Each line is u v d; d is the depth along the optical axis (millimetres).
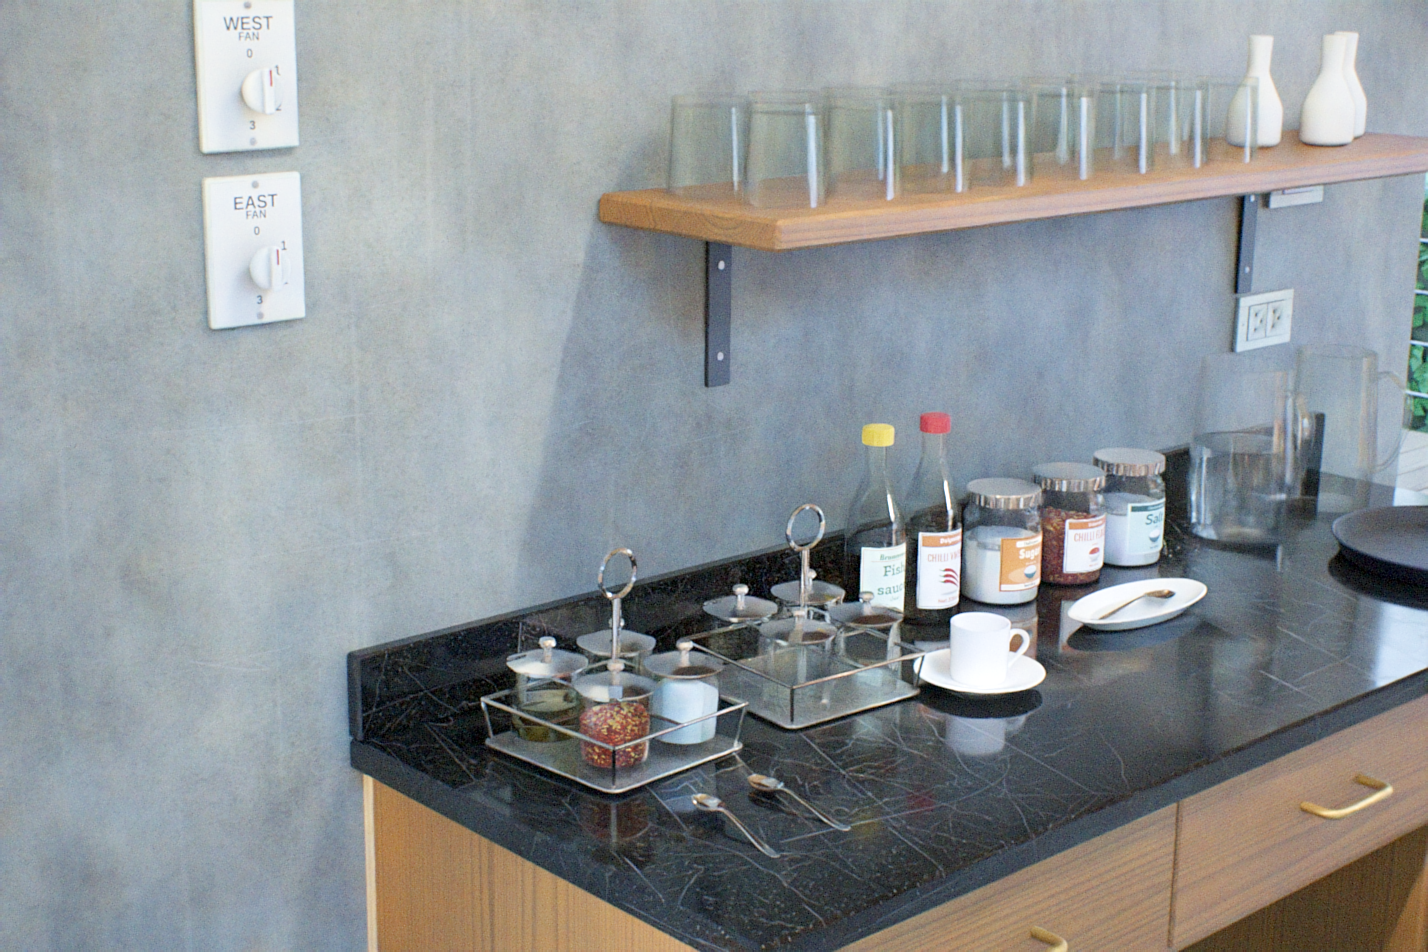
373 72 1748
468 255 1849
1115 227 2467
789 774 1791
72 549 1647
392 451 1835
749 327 2097
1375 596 2300
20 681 1639
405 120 1778
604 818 1697
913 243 2236
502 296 1883
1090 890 1765
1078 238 2424
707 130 2009
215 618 1747
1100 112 2407
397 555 1860
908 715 1930
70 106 1577
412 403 1839
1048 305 2411
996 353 2364
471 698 1922
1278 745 1907
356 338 1787
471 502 1904
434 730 1879
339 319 1772
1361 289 2862
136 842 1737
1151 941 1845
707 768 1802
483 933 1774
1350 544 2483
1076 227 2418
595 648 1861
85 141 1590
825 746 1854
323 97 1721
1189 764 1824
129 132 1612
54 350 1605
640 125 1952
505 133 1851
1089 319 2467
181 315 1672
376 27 1742
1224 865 1903
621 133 1939
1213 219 2597
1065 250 2412
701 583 2092
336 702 1846
